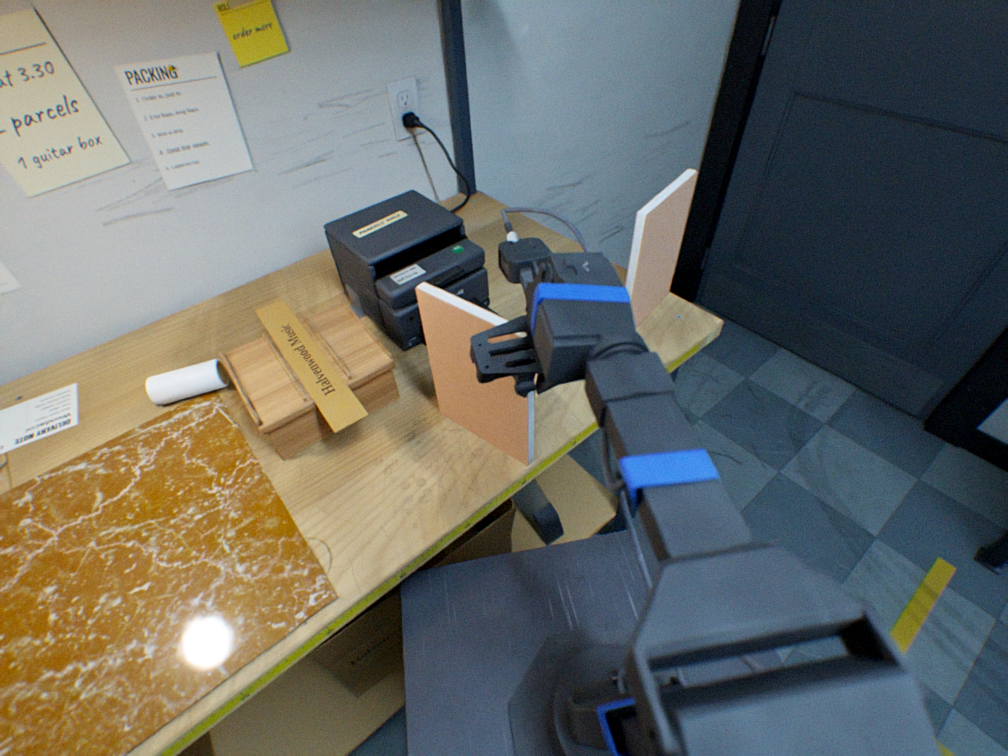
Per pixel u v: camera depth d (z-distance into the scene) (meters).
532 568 0.669
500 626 0.621
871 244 1.655
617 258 1.950
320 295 0.997
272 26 0.850
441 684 0.580
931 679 1.259
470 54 1.111
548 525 1.326
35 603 0.594
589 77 1.368
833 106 1.552
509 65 1.189
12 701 0.524
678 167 1.885
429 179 1.215
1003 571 1.430
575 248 1.068
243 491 0.687
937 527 1.529
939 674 1.265
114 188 0.833
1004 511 1.553
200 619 0.572
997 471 1.649
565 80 1.320
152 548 0.635
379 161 1.108
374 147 1.083
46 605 0.592
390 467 0.706
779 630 0.204
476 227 1.149
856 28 1.412
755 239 1.958
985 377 1.554
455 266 0.832
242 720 1.103
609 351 0.318
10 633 0.572
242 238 1.008
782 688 0.187
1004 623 1.338
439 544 0.639
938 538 1.505
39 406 0.822
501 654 0.599
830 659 0.212
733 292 2.134
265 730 1.088
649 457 0.266
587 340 0.324
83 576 0.614
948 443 1.733
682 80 1.628
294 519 0.657
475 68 1.137
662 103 1.625
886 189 1.550
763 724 0.179
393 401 0.790
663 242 0.797
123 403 0.819
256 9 0.824
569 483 1.473
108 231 0.860
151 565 0.620
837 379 1.959
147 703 0.516
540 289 0.356
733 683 0.203
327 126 0.998
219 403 0.803
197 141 0.869
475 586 0.656
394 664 1.139
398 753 1.209
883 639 0.199
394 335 0.869
